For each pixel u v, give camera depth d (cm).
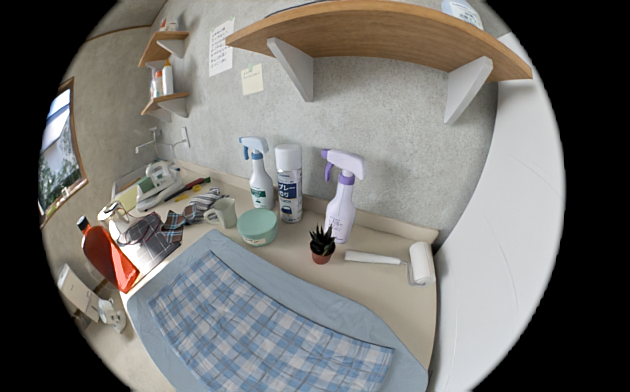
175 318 15.2
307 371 11.4
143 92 76.8
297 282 25.7
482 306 7.5
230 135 51.8
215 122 52.5
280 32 14.9
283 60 20.7
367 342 14.8
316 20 11.5
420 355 10.7
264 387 8.6
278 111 38.8
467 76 9.9
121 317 34.6
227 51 34.6
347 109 30.9
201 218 43.6
